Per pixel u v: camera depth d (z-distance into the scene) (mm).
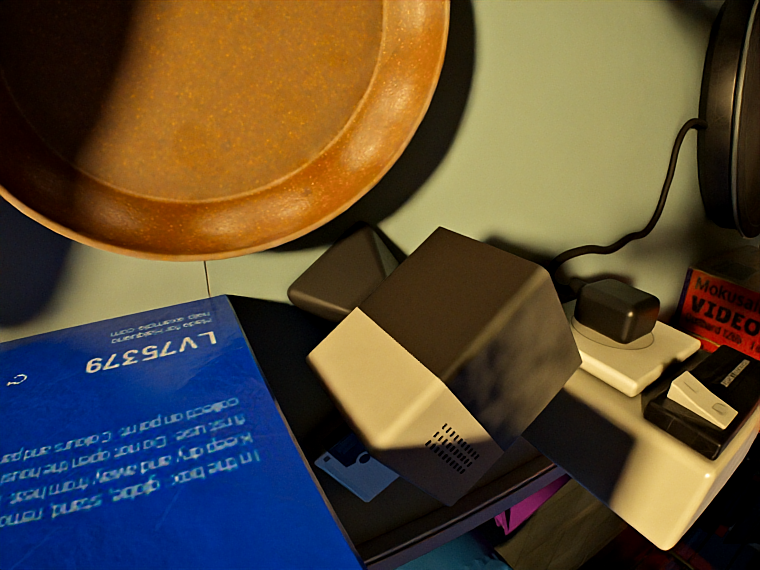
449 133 192
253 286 172
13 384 103
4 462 75
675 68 269
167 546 63
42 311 132
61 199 110
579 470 193
